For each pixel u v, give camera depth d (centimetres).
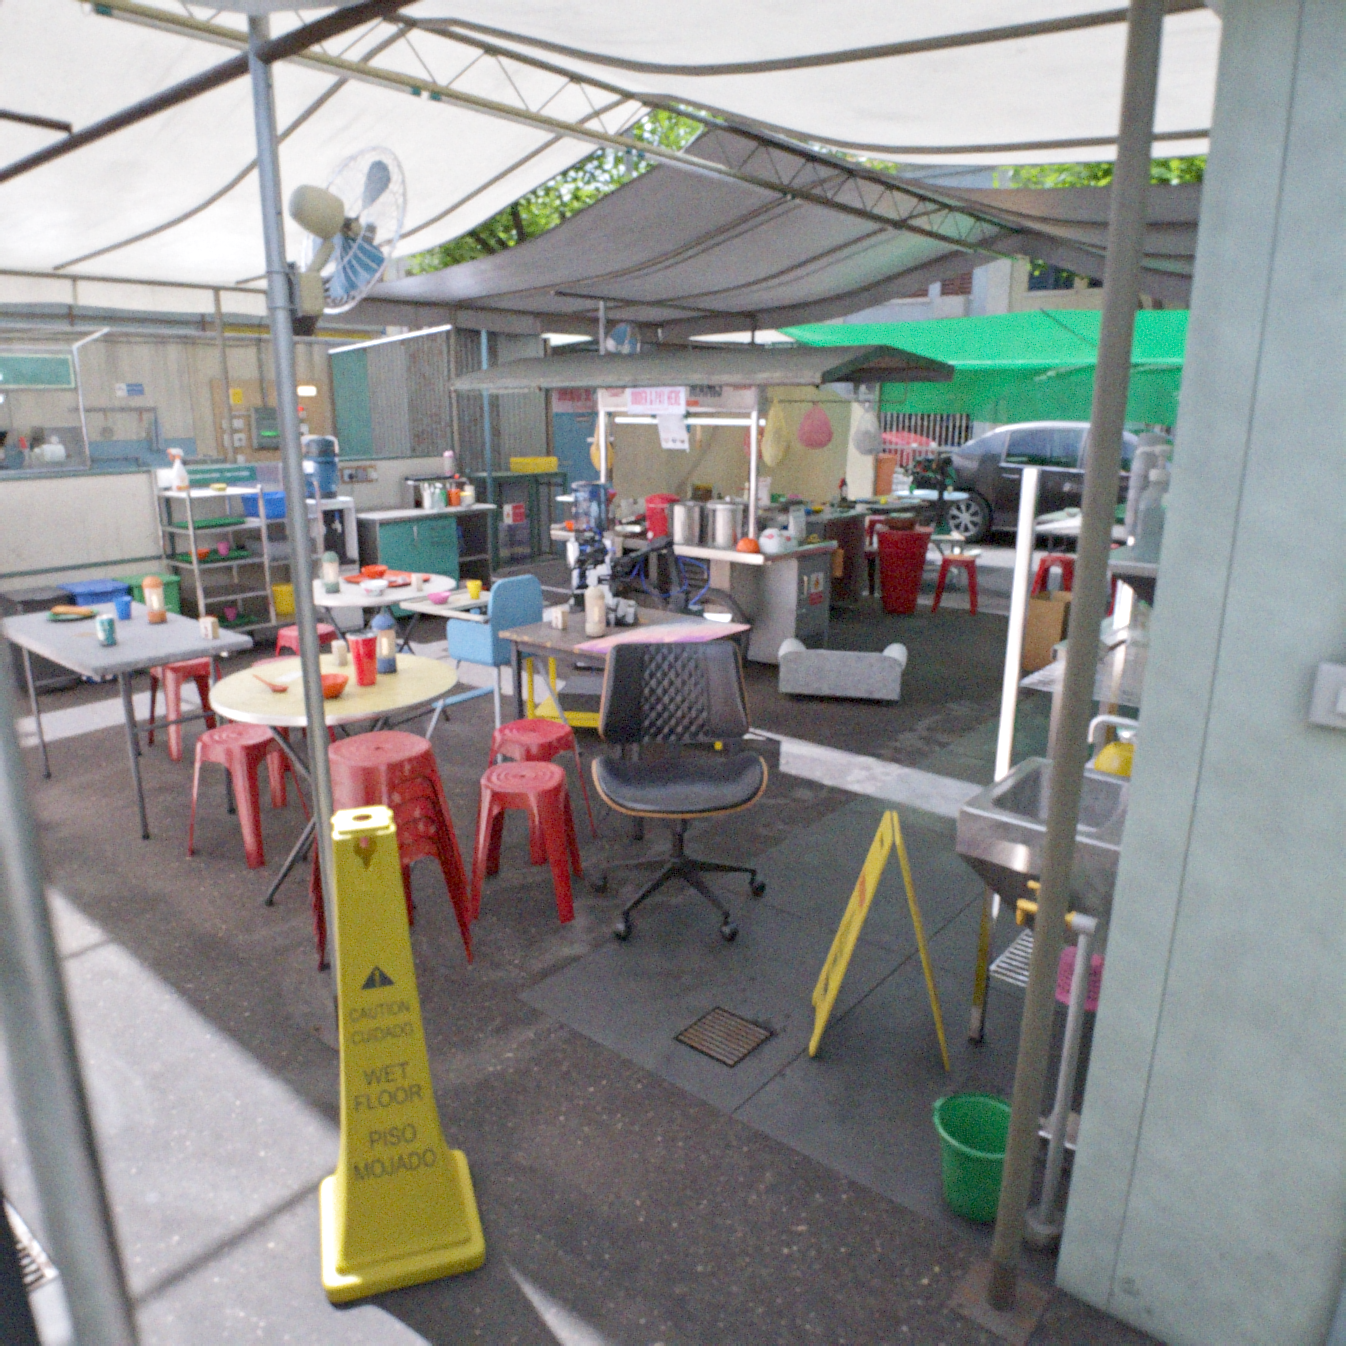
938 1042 264.5
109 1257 48.5
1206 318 141.0
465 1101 241.9
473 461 1026.5
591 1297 187.5
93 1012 274.9
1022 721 535.6
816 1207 209.6
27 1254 194.7
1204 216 138.4
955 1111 214.2
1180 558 149.8
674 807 303.4
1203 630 149.8
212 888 347.8
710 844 385.3
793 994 286.6
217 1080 247.8
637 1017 275.7
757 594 630.9
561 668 641.3
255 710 302.2
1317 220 130.0
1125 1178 175.5
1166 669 154.4
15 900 42.5
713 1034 267.7
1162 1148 169.9
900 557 793.8
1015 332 832.4
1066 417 1380.7
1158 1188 171.8
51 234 484.0
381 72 335.4
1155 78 129.4
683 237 634.5
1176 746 155.7
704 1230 203.6
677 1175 218.6
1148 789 159.8
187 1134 228.8
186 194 443.4
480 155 463.6
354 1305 185.0
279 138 406.6
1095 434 142.7
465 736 509.8
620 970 298.8
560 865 324.5
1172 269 650.4
